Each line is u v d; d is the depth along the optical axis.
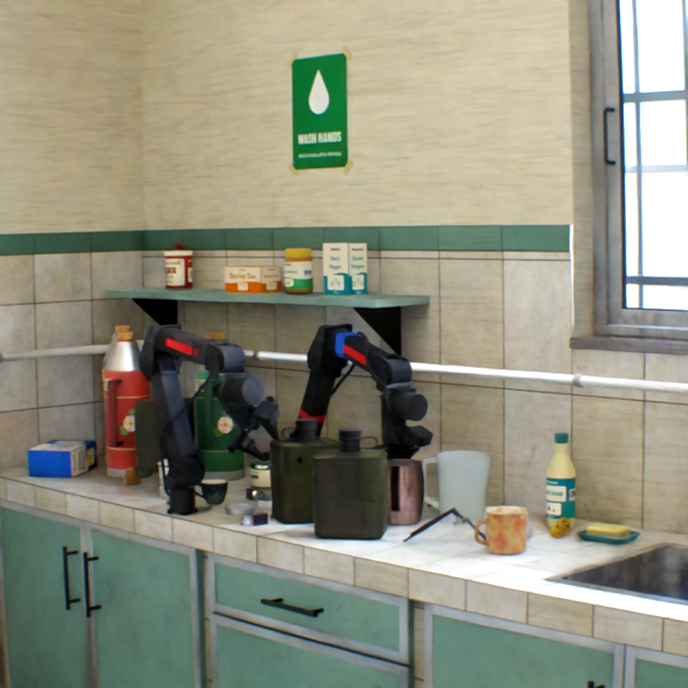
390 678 2.949
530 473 3.407
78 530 3.733
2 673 4.134
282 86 3.941
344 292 3.633
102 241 4.314
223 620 3.322
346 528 3.135
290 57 3.907
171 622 3.472
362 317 3.579
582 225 3.305
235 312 4.131
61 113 4.198
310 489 3.303
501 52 3.389
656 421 3.142
